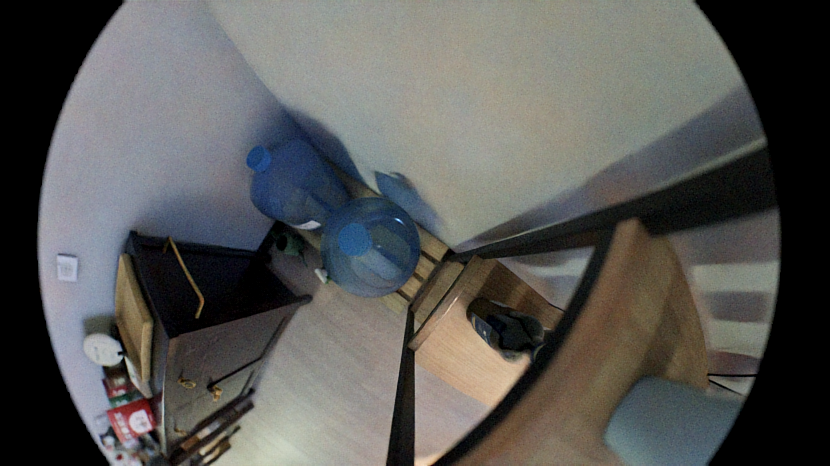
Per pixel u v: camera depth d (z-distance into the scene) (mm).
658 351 72
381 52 171
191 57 203
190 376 330
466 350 437
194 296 393
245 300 582
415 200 622
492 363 431
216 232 635
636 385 68
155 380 208
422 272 884
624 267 80
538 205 241
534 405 80
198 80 266
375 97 262
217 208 586
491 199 318
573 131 123
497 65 119
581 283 113
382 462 871
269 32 201
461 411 912
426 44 136
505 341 246
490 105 162
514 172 223
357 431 905
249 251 891
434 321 446
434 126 248
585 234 139
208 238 607
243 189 660
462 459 85
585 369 75
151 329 217
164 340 222
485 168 258
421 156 348
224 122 426
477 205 372
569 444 68
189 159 383
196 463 363
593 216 134
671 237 99
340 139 547
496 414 100
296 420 911
